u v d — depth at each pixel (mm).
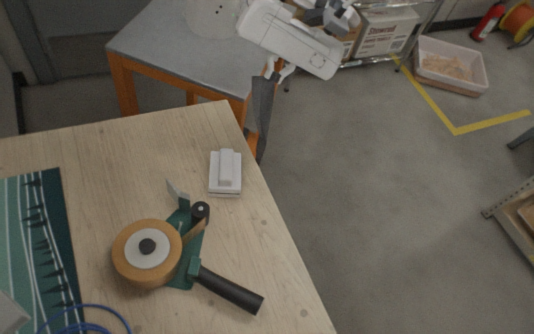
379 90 2442
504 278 1832
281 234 741
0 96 1530
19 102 1807
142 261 605
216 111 886
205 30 1027
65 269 626
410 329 1602
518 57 3000
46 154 740
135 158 774
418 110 2406
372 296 1652
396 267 1753
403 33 2303
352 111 2283
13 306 561
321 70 693
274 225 749
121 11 1805
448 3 2750
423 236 1878
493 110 2555
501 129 2459
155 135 815
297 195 1870
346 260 1724
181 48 1000
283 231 745
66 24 1750
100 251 656
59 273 621
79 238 662
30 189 691
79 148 762
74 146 762
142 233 631
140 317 610
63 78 1977
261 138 830
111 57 978
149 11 1060
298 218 1798
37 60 1819
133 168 760
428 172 2124
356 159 2075
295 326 649
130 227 636
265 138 755
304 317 660
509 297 1779
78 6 1705
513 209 1932
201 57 996
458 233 1929
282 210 1806
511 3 3079
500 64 2892
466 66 2778
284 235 741
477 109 2528
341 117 2236
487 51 2961
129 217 701
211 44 1032
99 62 1984
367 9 2174
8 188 685
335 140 2124
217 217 735
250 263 696
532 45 3150
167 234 642
